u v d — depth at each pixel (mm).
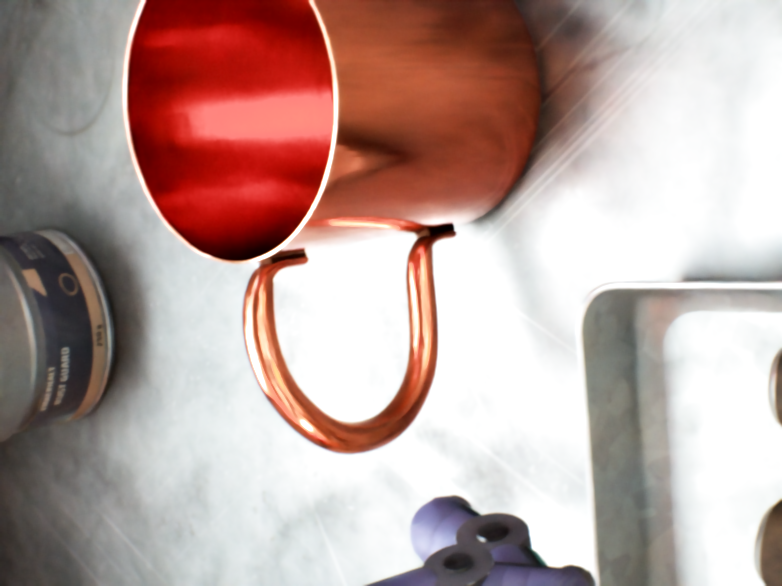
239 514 512
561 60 384
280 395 343
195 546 534
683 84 358
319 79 439
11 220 596
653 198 369
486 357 418
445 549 192
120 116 530
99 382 553
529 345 405
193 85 399
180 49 390
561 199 390
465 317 421
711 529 365
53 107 562
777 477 349
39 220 580
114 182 539
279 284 479
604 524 363
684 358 364
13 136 586
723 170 353
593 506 360
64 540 601
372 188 345
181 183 389
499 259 409
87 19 538
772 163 343
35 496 614
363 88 330
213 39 398
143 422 547
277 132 425
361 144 333
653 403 371
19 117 581
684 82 358
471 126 365
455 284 422
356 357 457
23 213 589
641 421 372
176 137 394
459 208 388
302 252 359
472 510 215
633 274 377
